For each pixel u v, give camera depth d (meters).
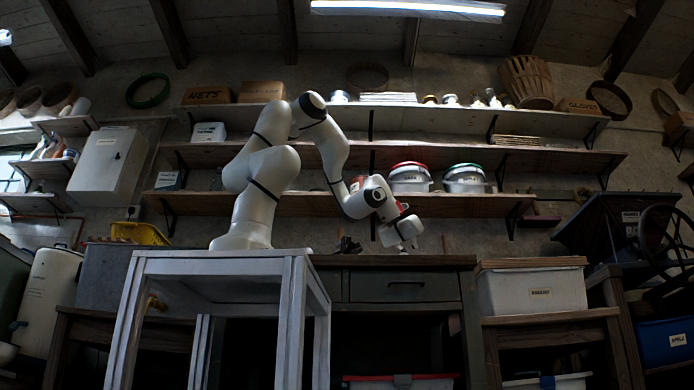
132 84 2.501
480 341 1.106
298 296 0.671
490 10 2.124
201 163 2.117
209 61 2.698
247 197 0.957
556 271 1.380
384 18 2.524
